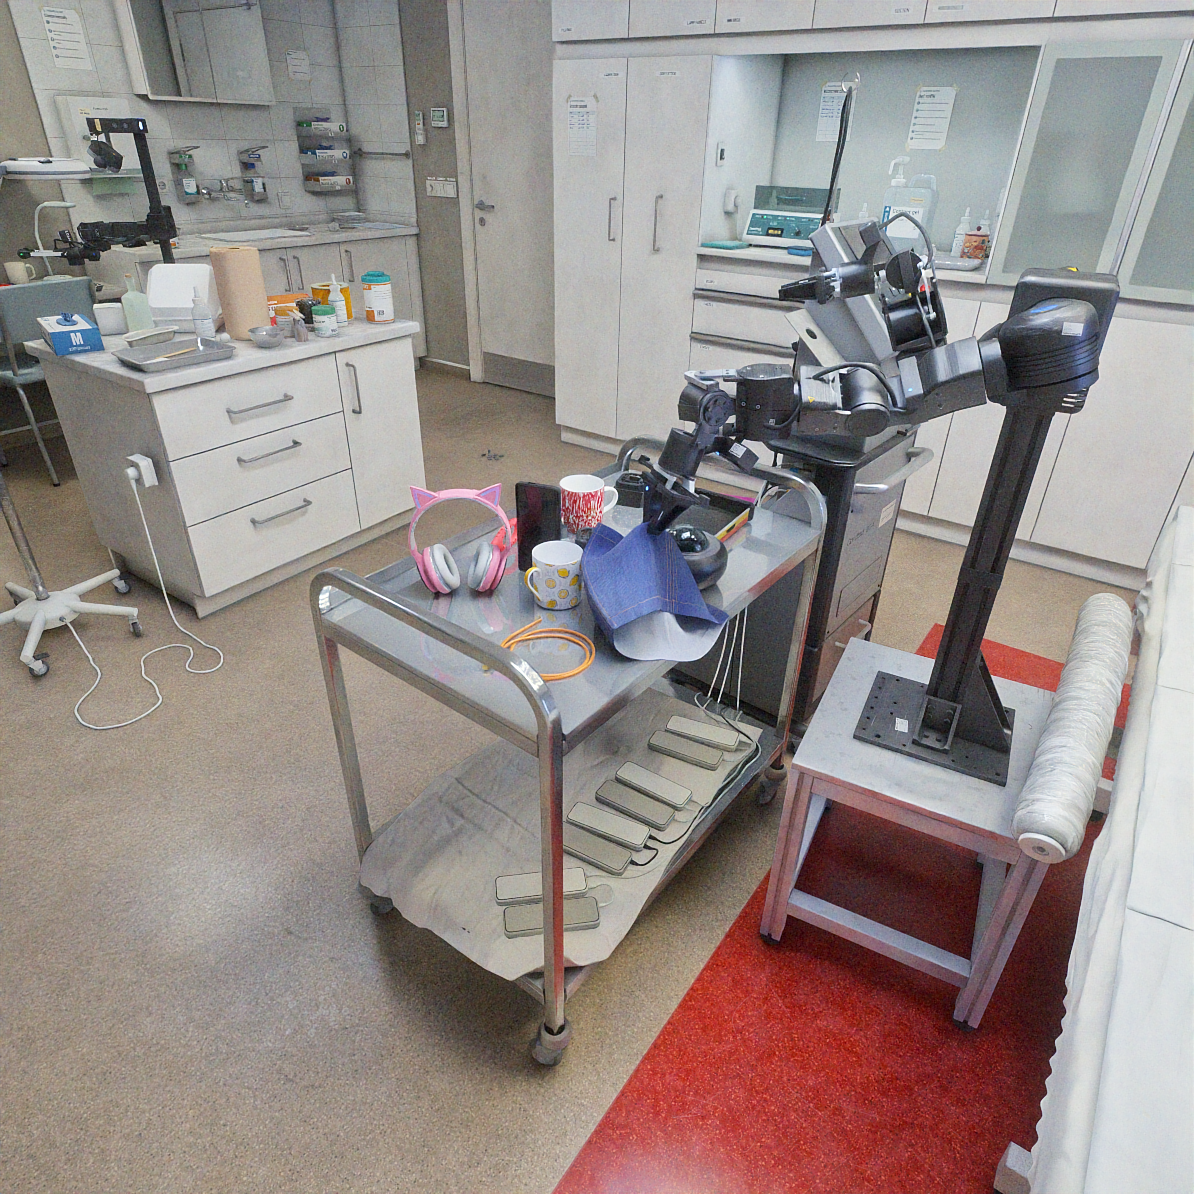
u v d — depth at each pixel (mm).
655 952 1548
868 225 1209
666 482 1121
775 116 3398
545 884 1112
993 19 2392
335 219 4897
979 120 3017
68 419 2520
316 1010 1432
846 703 1481
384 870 1445
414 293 5002
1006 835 1207
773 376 1033
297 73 4477
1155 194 2339
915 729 1370
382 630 1187
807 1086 1335
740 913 1630
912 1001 1471
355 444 2776
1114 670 1185
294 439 2563
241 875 1687
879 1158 1243
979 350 1000
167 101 3981
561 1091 1320
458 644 1012
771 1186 1206
